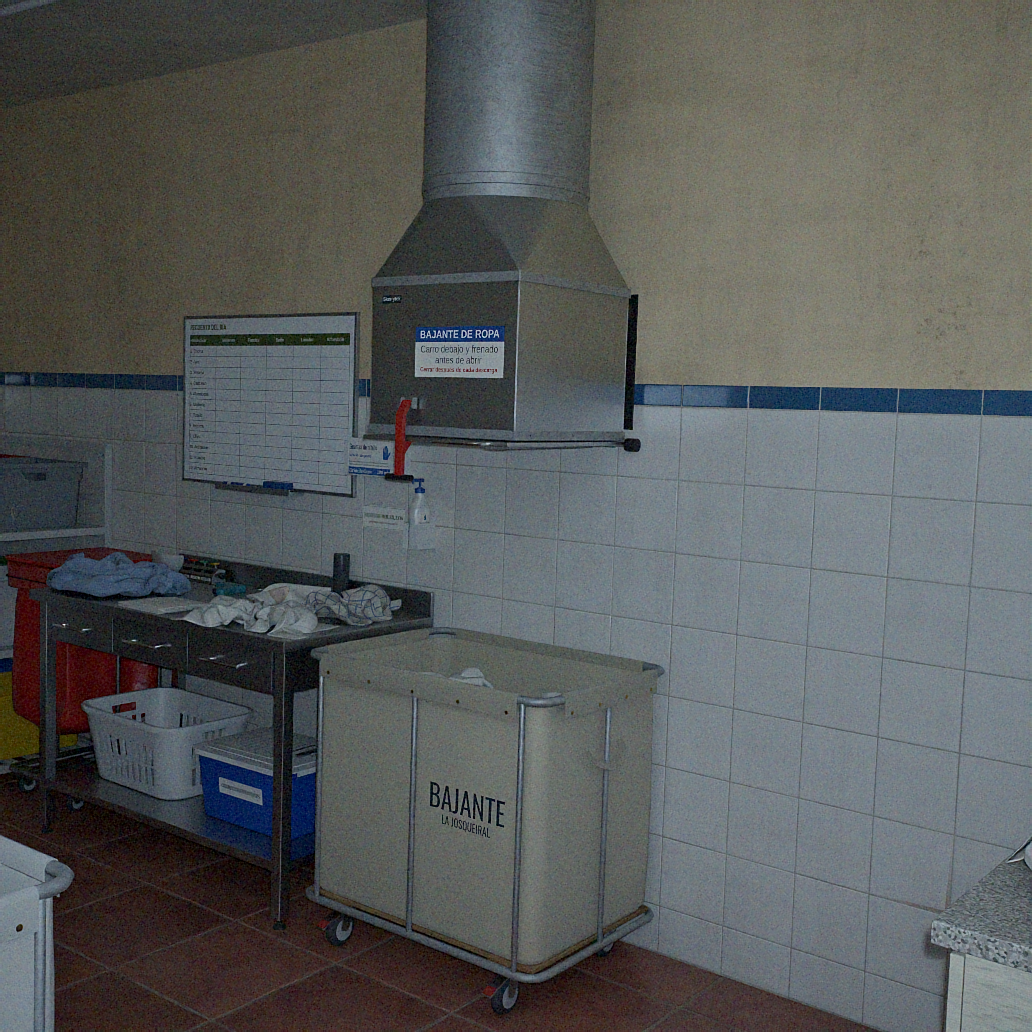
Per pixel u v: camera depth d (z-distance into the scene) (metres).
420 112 3.992
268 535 4.542
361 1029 3.106
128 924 3.674
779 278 3.260
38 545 5.469
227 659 3.734
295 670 3.637
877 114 3.081
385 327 3.380
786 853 3.331
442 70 3.252
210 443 4.698
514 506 3.837
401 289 3.337
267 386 4.487
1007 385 2.922
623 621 3.612
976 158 2.941
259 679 3.649
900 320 3.070
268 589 4.192
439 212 3.271
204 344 4.691
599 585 3.657
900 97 3.044
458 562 3.988
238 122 4.528
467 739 3.206
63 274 5.249
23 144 5.380
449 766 3.247
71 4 3.956
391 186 4.085
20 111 5.380
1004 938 1.583
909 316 3.055
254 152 4.484
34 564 4.585
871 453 3.131
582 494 3.679
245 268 4.545
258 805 3.873
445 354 3.253
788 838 3.325
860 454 3.149
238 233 4.559
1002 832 2.981
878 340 3.106
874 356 3.114
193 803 4.155
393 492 4.148
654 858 3.587
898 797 3.133
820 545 3.227
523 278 3.101
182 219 4.751
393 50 4.049
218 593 4.313
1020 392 2.905
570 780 3.172
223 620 3.760
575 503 3.696
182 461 4.800
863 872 3.200
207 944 3.557
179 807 4.111
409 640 3.863
